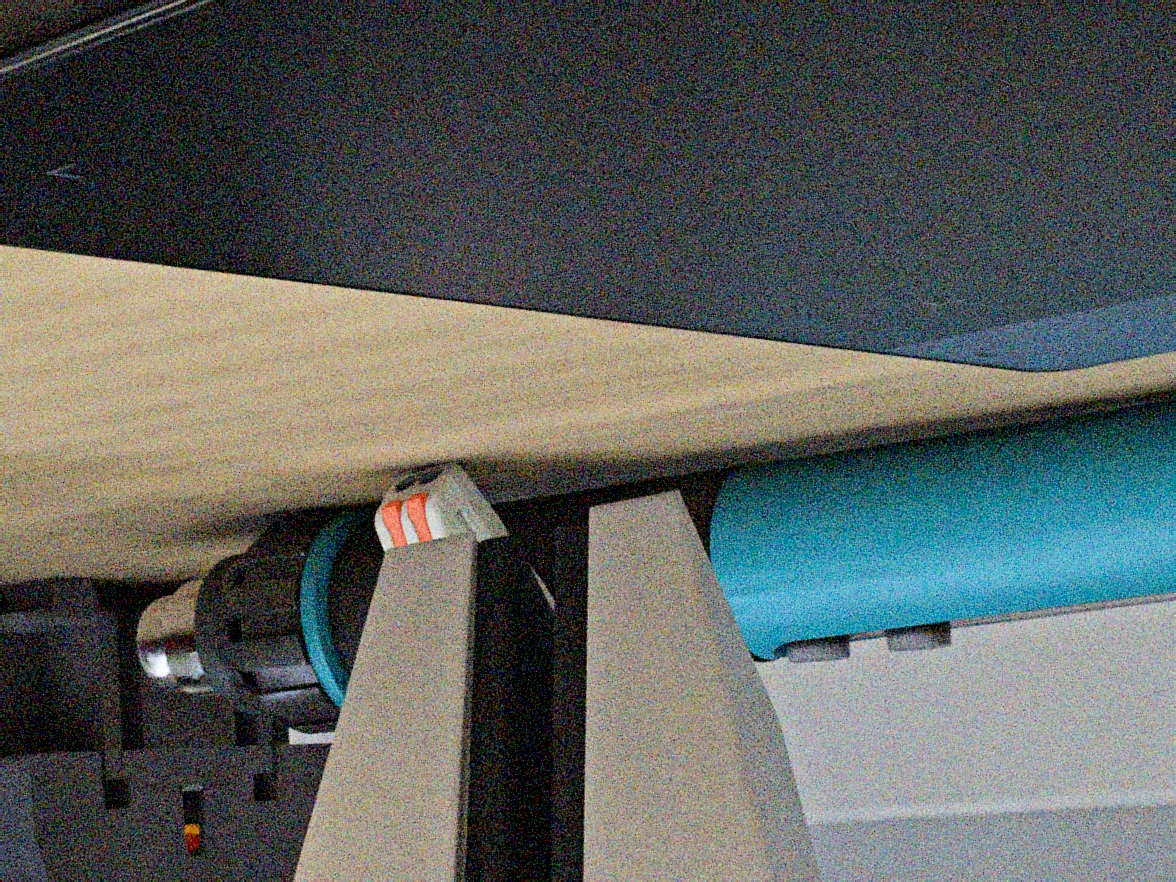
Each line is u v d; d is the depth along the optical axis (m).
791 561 0.424
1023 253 0.251
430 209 0.218
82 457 0.403
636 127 0.196
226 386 0.347
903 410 0.407
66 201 0.208
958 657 0.644
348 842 0.128
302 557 0.476
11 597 0.593
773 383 0.373
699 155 0.205
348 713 0.133
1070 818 0.668
